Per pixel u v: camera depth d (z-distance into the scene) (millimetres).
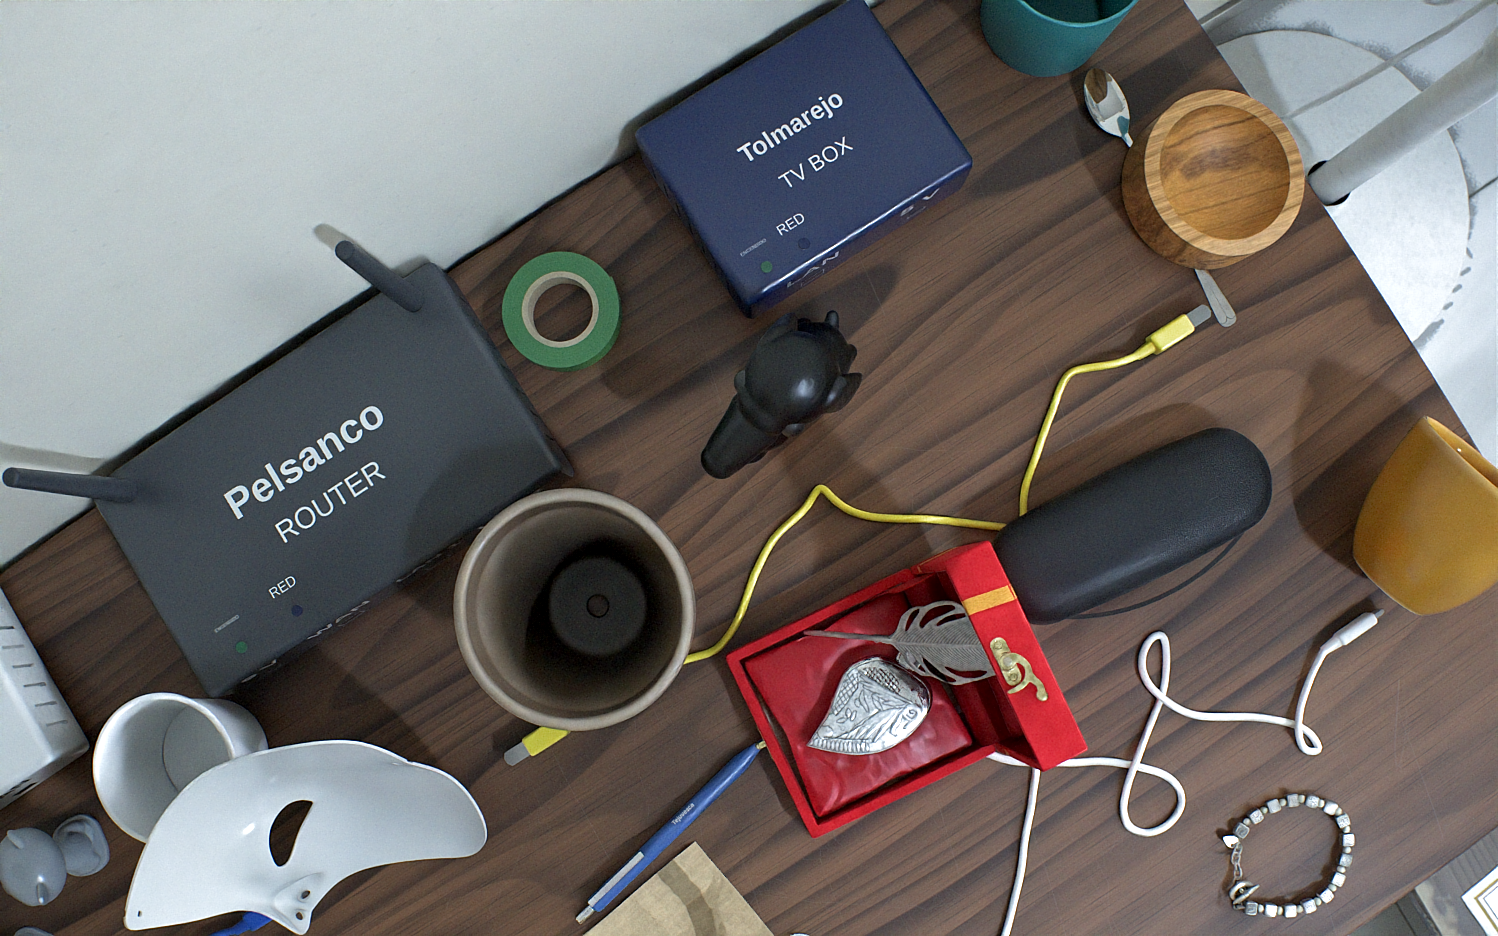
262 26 474
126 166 502
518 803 811
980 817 811
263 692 815
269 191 597
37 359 602
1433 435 746
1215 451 786
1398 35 1598
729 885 806
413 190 695
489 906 808
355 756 723
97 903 808
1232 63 1575
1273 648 815
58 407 665
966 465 821
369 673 815
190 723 808
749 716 814
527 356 805
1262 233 785
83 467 762
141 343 659
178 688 815
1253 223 795
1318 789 811
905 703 787
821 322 804
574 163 800
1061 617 784
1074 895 808
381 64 553
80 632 817
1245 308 826
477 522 767
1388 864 809
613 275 827
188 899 721
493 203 782
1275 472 821
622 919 805
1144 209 795
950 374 824
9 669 769
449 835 800
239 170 562
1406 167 1560
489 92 641
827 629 803
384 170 651
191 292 642
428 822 795
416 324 771
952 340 825
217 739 808
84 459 752
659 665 738
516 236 828
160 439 801
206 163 539
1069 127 831
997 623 690
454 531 766
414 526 766
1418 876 808
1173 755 812
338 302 777
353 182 642
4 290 527
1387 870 808
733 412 727
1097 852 809
